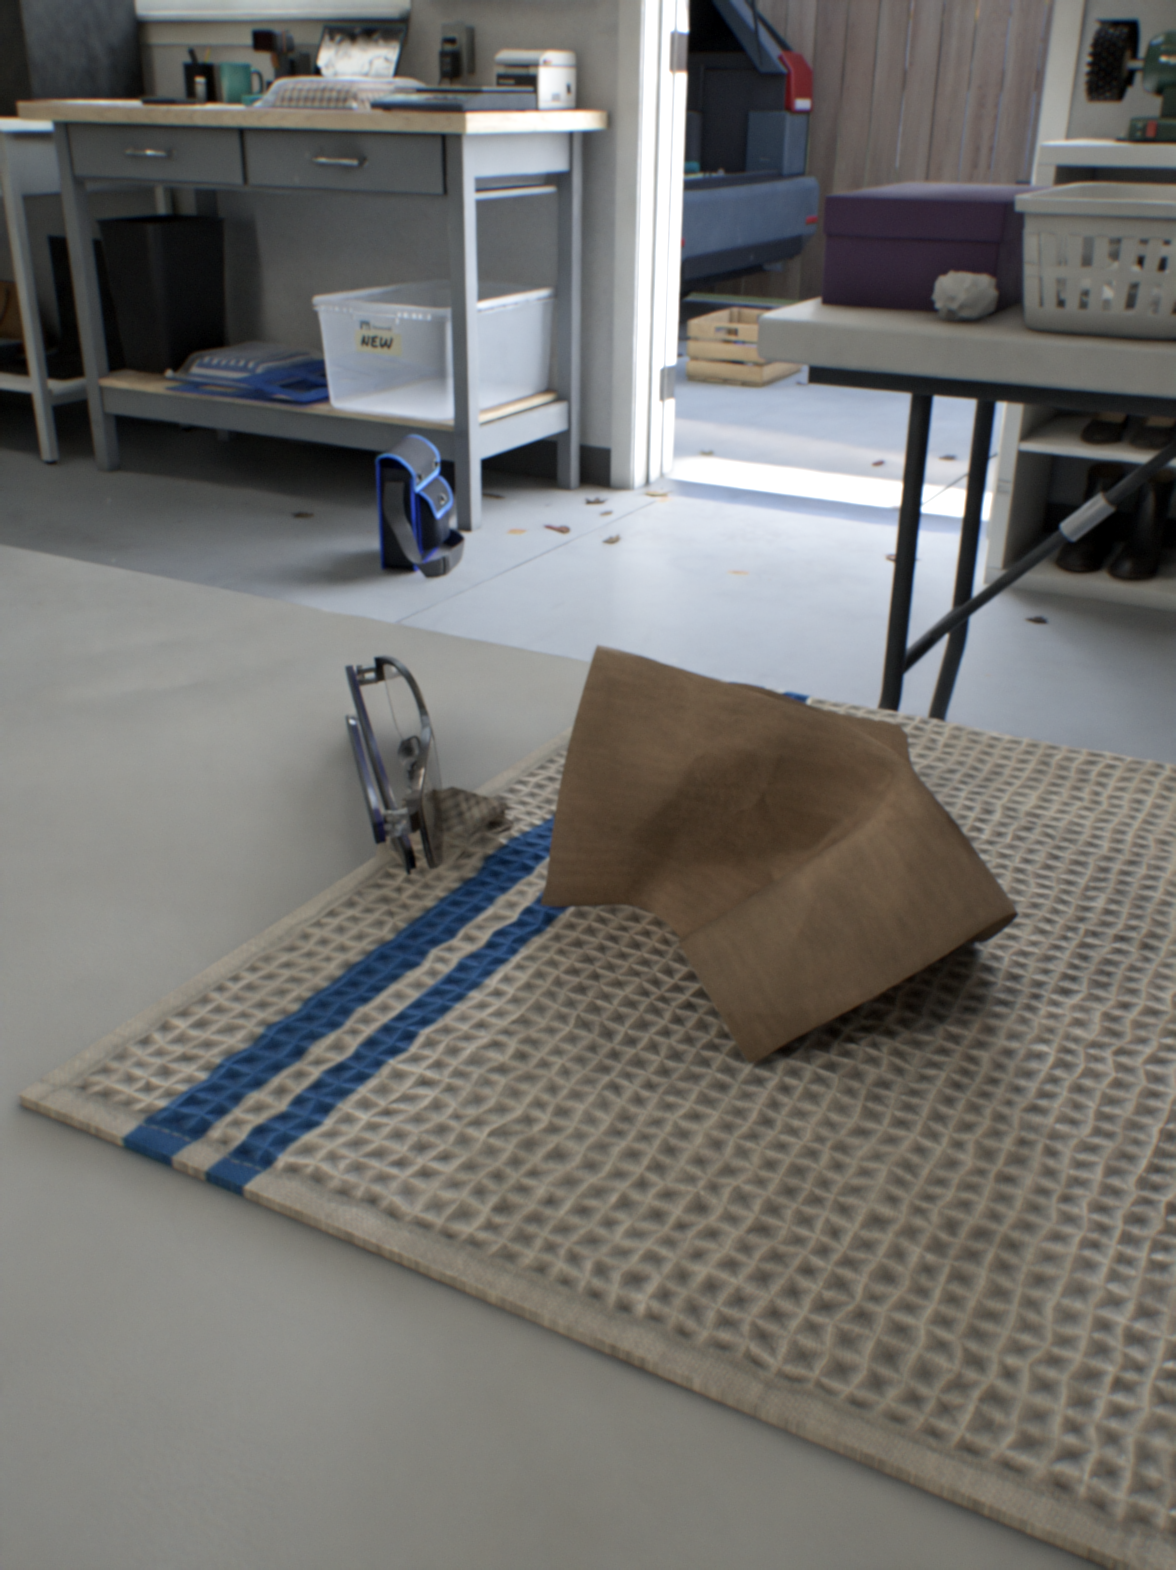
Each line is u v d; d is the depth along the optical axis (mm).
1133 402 1452
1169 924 415
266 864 448
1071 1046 361
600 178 3726
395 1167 318
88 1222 307
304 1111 336
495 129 3253
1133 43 2957
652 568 3336
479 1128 331
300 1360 274
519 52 3519
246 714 555
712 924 363
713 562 3383
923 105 6819
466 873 437
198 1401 265
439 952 398
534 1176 316
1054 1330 279
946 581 3265
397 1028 366
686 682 382
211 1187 316
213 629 642
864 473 4188
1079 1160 323
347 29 3816
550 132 3549
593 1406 265
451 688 582
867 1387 266
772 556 3431
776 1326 279
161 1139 326
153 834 466
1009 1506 244
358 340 3553
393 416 3598
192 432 4600
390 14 3786
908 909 352
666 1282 289
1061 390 1480
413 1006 374
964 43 6648
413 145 3299
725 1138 328
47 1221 307
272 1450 256
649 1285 288
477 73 3784
